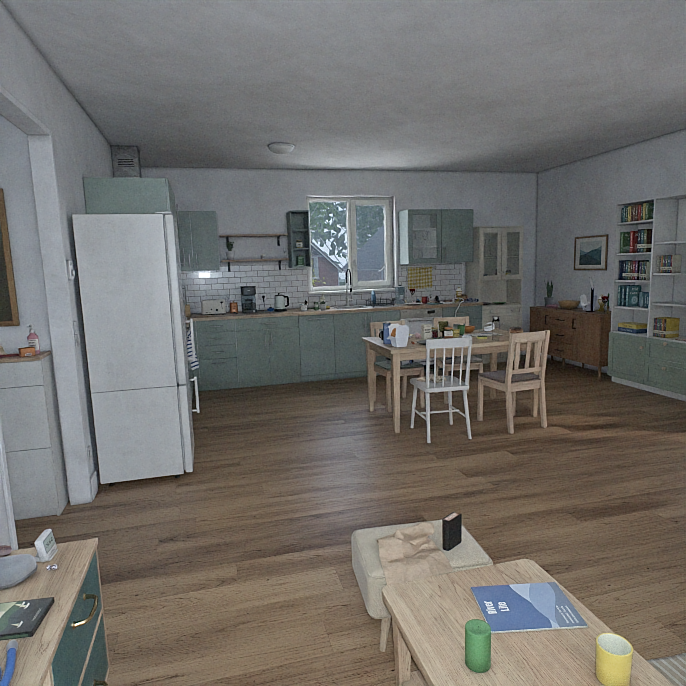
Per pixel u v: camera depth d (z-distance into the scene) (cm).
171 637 212.9
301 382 673.4
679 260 534.8
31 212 318.0
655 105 450.3
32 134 302.7
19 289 322.0
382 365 533.1
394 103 420.1
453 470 373.5
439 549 205.6
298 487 353.5
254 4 254.9
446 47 313.7
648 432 439.7
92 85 357.3
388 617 194.8
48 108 310.3
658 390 558.7
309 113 439.7
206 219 635.7
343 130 499.0
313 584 245.2
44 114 301.1
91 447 356.6
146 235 347.0
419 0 256.3
